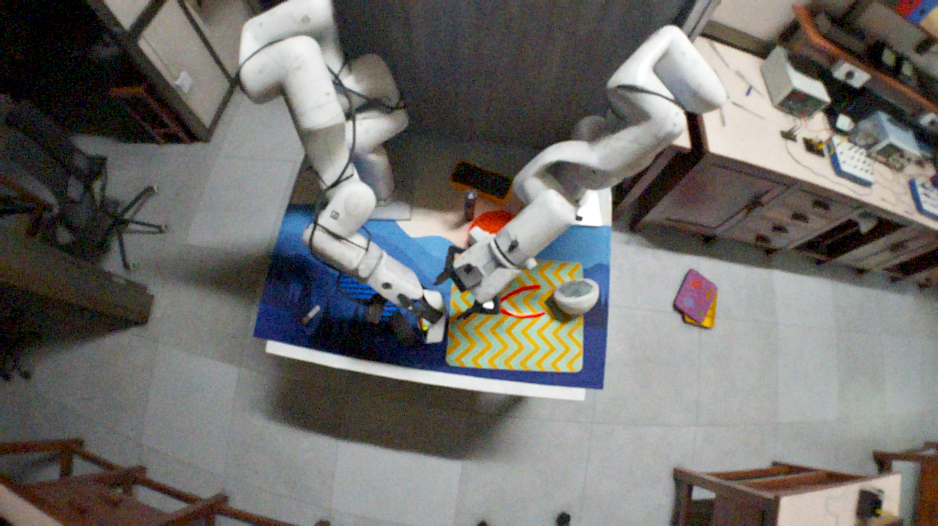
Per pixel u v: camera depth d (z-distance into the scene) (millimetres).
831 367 1857
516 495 1644
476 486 1653
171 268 1900
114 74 2388
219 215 2010
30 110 1006
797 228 1668
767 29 1320
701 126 1309
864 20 1058
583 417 1766
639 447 1723
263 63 513
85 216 1409
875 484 925
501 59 837
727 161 1275
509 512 1617
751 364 1859
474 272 696
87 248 1908
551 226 647
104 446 1551
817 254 1931
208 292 1872
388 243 1060
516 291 1020
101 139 2174
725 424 1757
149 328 1787
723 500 1244
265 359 1785
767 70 1376
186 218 1998
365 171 919
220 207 2026
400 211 1074
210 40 1930
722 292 1983
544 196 651
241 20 2168
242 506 1545
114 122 2222
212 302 1856
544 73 860
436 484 1649
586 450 1717
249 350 1793
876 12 995
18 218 1934
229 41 2117
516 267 711
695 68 536
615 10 651
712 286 1938
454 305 1013
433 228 1078
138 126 2207
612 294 1957
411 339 917
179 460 1584
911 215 1254
